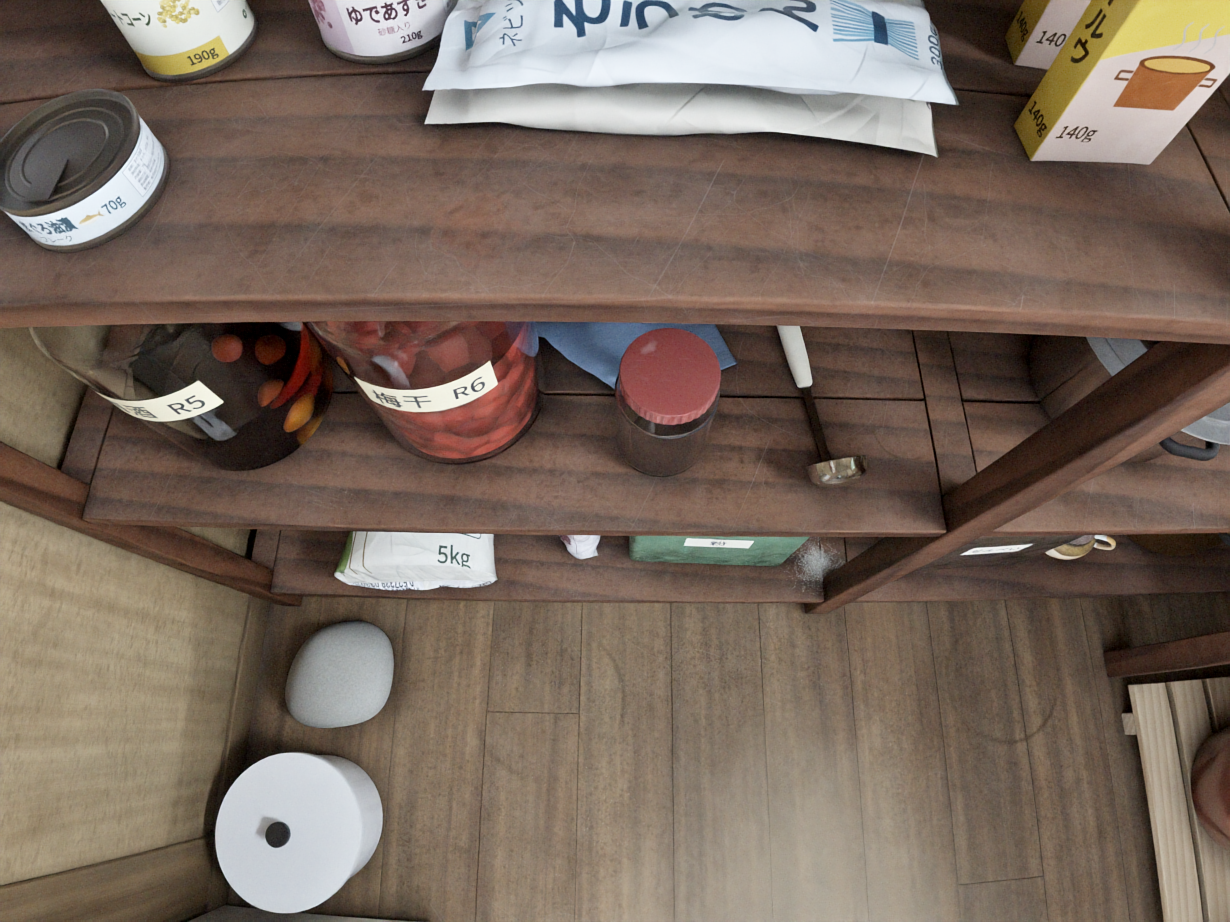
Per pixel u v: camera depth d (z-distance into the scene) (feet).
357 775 3.299
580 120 1.028
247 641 3.523
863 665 3.723
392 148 1.045
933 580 3.500
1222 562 3.552
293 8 1.195
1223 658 2.869
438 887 3.249
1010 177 1.052
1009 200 1.032
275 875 2.855
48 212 0.881
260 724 3.529
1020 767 3.509
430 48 1.139
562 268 0.957
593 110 1.015
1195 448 1.866
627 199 1.009
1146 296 0.967
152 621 2.767
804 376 2.306
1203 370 1.129
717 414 2.289
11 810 1.941
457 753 3.507
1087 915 3.202
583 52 0.949
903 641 3.777
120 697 2.538
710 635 3.777
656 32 0.952
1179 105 0.951
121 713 2.538
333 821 2.961
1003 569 3.527
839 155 1.057
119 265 0.953
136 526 2.391
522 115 1.024
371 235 0.976
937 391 2.338
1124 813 3.403
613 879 3.286
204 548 2.838
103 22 1.194
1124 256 0.996
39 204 0.889
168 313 0.962
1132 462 2.220
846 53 0.946
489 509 2.144
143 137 0.956
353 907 3.195
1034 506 1.844
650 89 1.029
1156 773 3.344
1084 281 0.973
